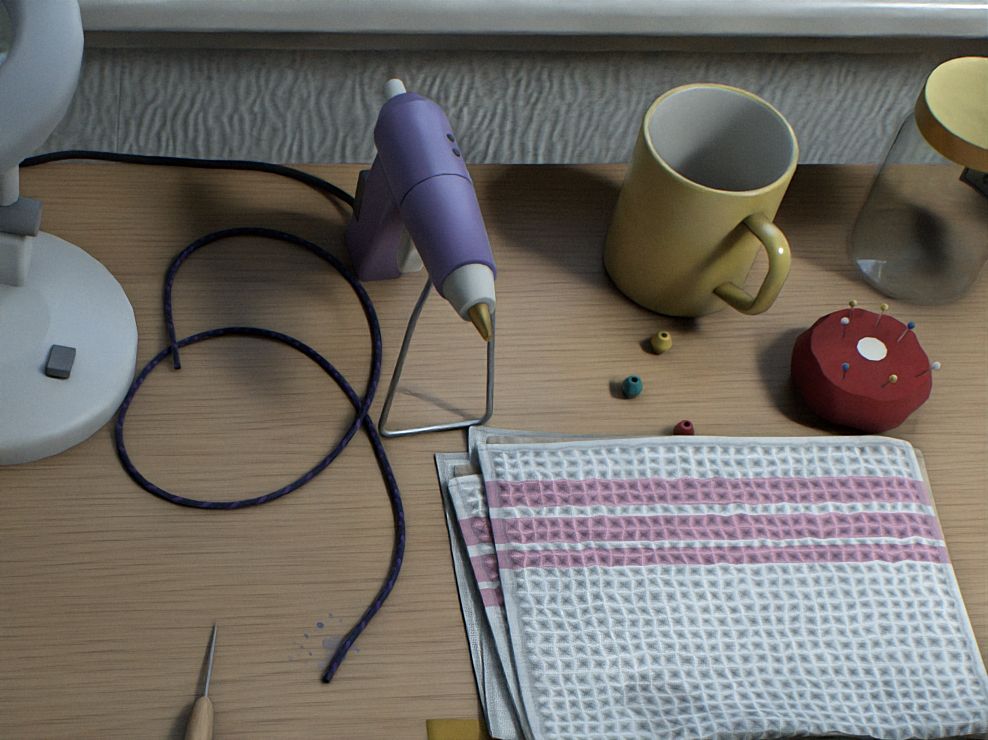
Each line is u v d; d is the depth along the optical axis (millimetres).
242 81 1191
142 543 1036
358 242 1126
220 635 1011
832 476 1087
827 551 1060
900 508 1080
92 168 1168
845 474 1088
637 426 1105
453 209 1004
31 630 1003
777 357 1140
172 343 1097
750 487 1078
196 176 1172
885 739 1007
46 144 1219
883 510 1078
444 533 1056
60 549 1029
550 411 1105
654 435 1096
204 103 1203
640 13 1128
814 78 1230
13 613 1007
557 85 1216
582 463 1076
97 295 1093
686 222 1087
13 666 991
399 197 1026
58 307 1079
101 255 1134
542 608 1025
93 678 992
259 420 1084
